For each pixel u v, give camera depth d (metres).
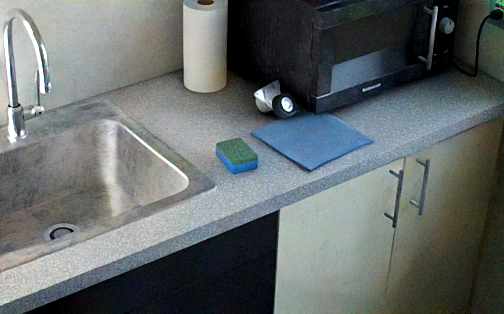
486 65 2.655
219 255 2.160
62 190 2.395
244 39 2.547
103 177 2.451
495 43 2.601
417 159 2.446
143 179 2.338
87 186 2.436
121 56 2.496
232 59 2.623
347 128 2.366
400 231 2.554
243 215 2.087
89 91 2.484
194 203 2.092
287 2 2.348
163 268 2.071
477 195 2.716
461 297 2.931
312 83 2.369
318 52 2.312
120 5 2.422
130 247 1.955
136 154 2.336
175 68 2.624
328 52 2.325
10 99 2.250
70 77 2.428
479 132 2.578
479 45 2.653
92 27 2.401
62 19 2.336
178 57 2.613
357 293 2.563
